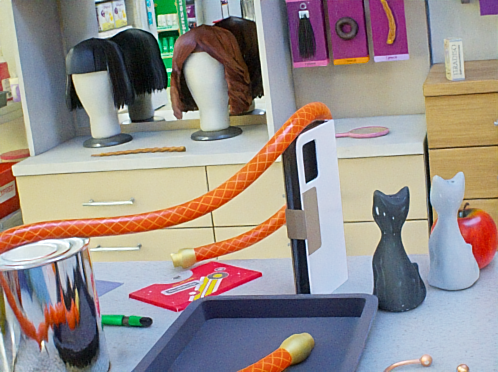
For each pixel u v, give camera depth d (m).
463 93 2.327
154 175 2.612
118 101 2.787
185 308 0.868
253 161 0.822
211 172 2.565
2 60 3.324
